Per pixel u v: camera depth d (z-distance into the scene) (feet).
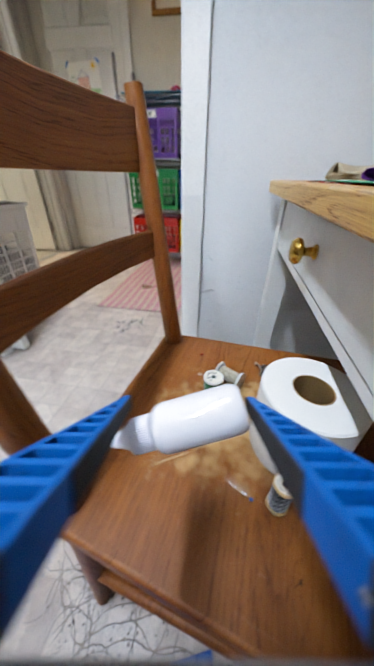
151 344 4.048
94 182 7.984
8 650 1.453
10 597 0.185
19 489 0.247
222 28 1.585
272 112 1.751
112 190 8.003
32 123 0.689
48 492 0.234
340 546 0.211
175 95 5.422
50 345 3.980
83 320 4.675
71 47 6.350
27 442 0.625
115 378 3.361
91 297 5.551
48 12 6.098
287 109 1.729
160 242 1.307
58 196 7.998
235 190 2.046
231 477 0.913
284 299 2.477
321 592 0.667
